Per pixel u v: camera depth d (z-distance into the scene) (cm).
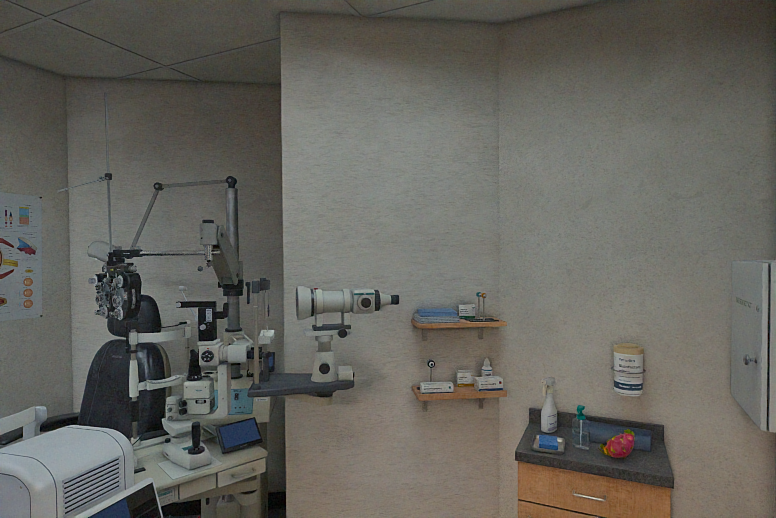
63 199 273.9
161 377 228.3
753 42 175.3
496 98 215.4
